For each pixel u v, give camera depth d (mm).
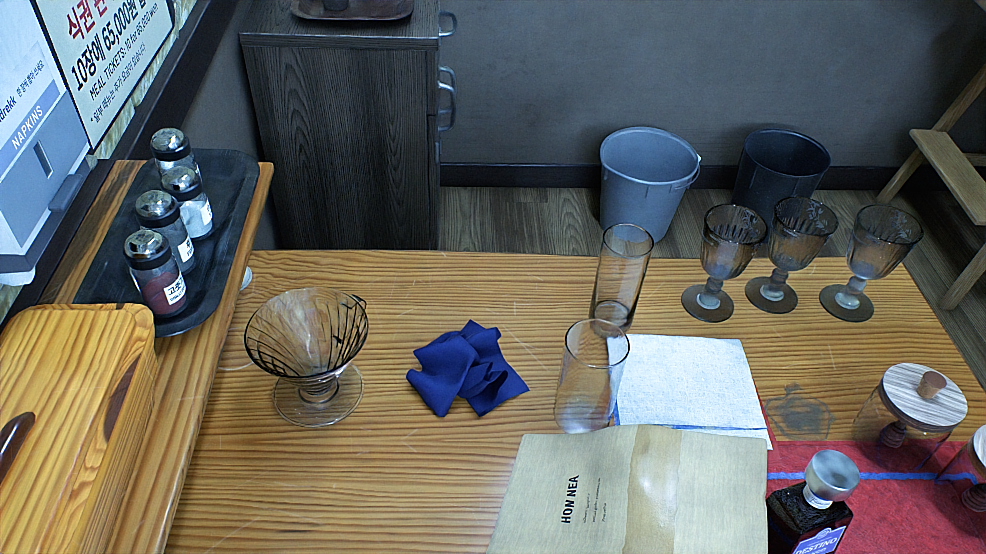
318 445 867
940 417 801
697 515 728
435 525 802
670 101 2229
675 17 2045
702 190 2448
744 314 1044
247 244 814
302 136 1597
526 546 768
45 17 795
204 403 668
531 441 872
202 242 809
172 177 759
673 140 2210
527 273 1086
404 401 916
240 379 930
